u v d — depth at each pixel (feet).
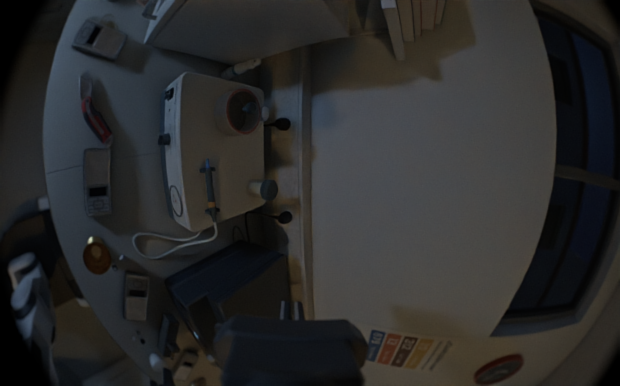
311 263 2.006
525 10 0.535
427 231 1.454
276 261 1.531
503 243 1.150
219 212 1.190
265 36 1.035
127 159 0.815
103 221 0.660
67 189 0.407
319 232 1.910
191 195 0.982
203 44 0.961
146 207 0.977
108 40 0.403
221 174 1.182
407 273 1.592
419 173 1.405
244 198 1.401
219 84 1.038
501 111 0.999
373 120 1.478
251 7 0.691
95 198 0.582
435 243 1.438
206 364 1.277
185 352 1.064
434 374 1.619
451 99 1.173
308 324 0.407
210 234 1.535
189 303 0.908
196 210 1.020
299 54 1.439
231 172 1.261
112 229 0.721
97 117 0.528
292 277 1.984
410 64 1.242
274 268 1.500
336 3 0.835
